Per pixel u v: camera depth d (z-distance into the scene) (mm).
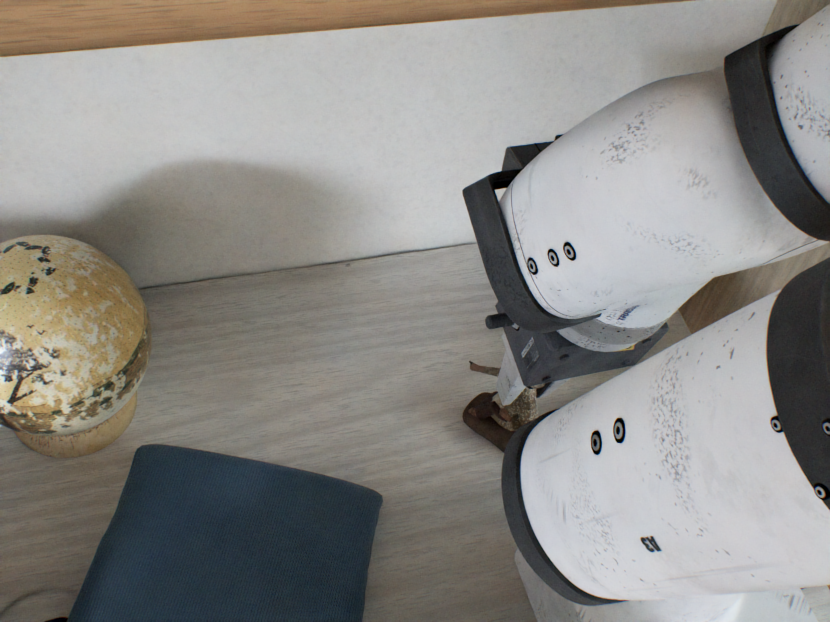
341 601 624
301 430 724
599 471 336
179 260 783
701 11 719
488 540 683
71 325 596
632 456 314
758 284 802
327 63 670
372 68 683
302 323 786
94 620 605
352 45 663
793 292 249
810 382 233
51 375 597
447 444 728
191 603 621
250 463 687
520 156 598
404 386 757
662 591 342
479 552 677
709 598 527
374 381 757
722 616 571
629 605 567
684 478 288
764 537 268
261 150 715
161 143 687
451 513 693
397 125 730
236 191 741
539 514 394
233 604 624
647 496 310
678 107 367
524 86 732
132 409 709
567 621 595
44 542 653
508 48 700
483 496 704
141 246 760
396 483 704
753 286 810
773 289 783
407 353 776
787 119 344
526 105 748
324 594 627
